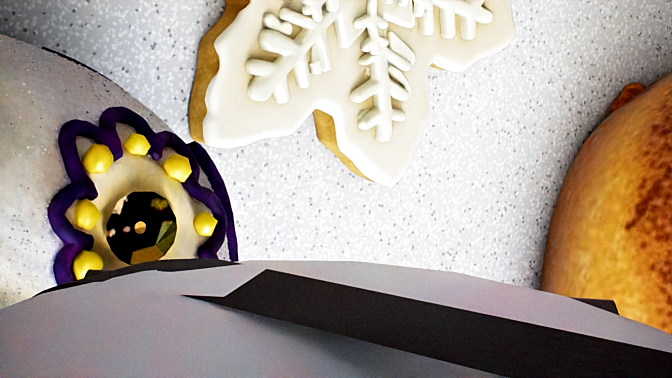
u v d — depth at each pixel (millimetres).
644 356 54
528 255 319
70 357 65
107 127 175
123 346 65
